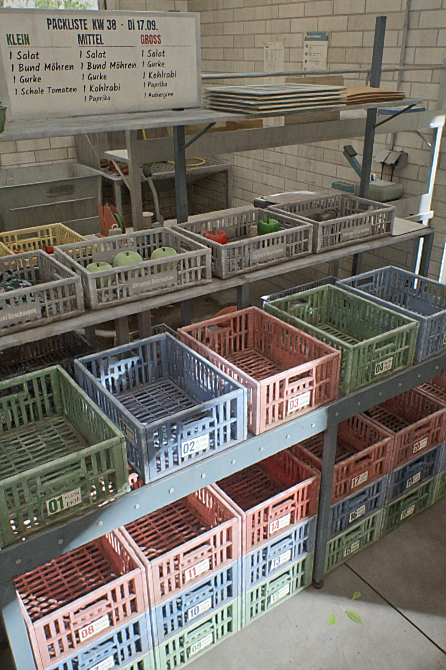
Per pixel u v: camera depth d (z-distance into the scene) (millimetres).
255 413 1511
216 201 4909
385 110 2799
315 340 1686
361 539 2102
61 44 1636
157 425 1322
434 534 2213
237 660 1765
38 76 1632
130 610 1514
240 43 4127
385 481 2043
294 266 1987
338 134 2510
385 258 3554
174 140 1986
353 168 3288
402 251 3433
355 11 3256
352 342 2034
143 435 1308
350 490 1939
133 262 1812
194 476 1427
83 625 1503
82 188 3915
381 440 2005
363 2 3198
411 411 2268
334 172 3709
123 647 1556
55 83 1665
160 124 1671
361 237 2194
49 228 2475
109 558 1699
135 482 1880
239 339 1980
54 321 1596
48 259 1729
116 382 1691
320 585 1994
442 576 2038
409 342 1808
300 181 3995
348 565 2086
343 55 3408
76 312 1610
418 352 1870
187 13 1815
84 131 1552
